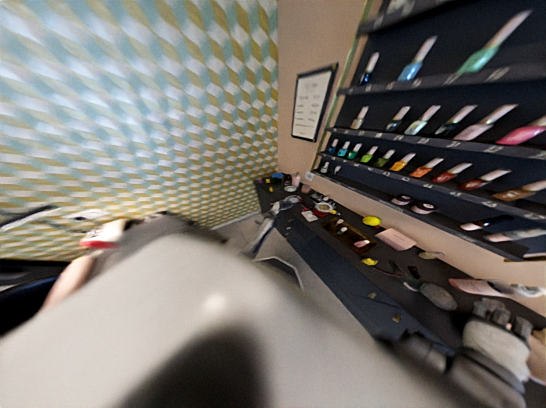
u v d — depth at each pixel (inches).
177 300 3.46
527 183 10.44
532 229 10.66
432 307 15.15
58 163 21.85
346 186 22.40
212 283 3.72
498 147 9.27
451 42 9.88
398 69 12.63
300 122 26.30
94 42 15.09
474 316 11.52
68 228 31.69
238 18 18.06
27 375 2.65
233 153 34.89
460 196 12.07
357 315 30.87
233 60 21.08
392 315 18.34
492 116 9.39
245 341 2.72
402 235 21.04
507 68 7.71
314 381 2.30
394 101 14.01
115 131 21.74
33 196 23.90
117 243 6.48
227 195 47.99
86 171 24.33
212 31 17.99
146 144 25.01
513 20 7.44
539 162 9.63
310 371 2.39
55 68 15.32
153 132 24.01
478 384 8.81
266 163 43.42
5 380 2.63
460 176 13.08
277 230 57.56
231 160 36.41
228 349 2.41
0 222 16.46
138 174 28.73
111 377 2.54
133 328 3.09
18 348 2.99
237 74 22.64
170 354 2.71
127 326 3.13
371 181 20.93
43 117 17.64
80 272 24.59
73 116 18.65
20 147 18.81
